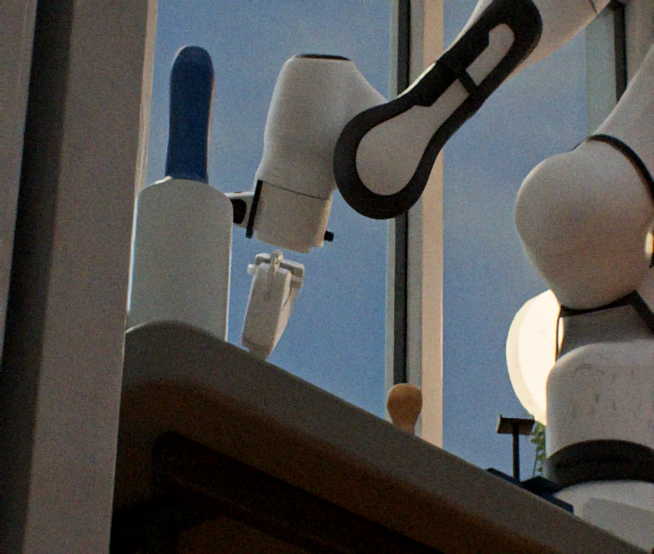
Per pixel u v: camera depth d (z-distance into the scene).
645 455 1.786
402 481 1.395
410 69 3.019
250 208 2.051
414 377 2.801
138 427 1.320
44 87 0.883
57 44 0.883
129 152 0.873
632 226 1.848
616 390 1.810
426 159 1.961
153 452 1.329
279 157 2.046
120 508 1.444
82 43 0.875
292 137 2.036
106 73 0.879
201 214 1.352
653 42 3.539
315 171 2.046
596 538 1.548
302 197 2.041
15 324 0.841
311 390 1.348
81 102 0.865
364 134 1.954
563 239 1.815
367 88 2.062
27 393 0.813
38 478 0.791
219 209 1.364
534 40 1.983
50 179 0.851
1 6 0.842
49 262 0.829
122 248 0.854
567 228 1.813
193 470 1.327
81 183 0.851
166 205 1.352
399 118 1.958
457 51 1.968
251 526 1.380
